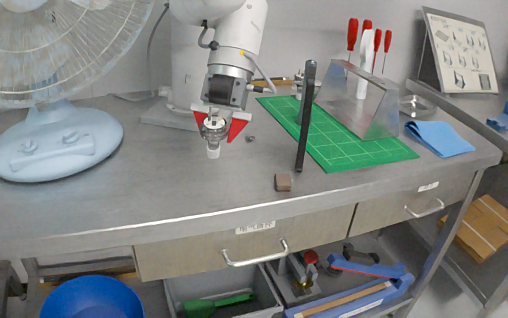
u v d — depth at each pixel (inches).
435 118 34.90
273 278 44.56
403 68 49.04
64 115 25.43
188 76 28.55
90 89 36.71
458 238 48.11
